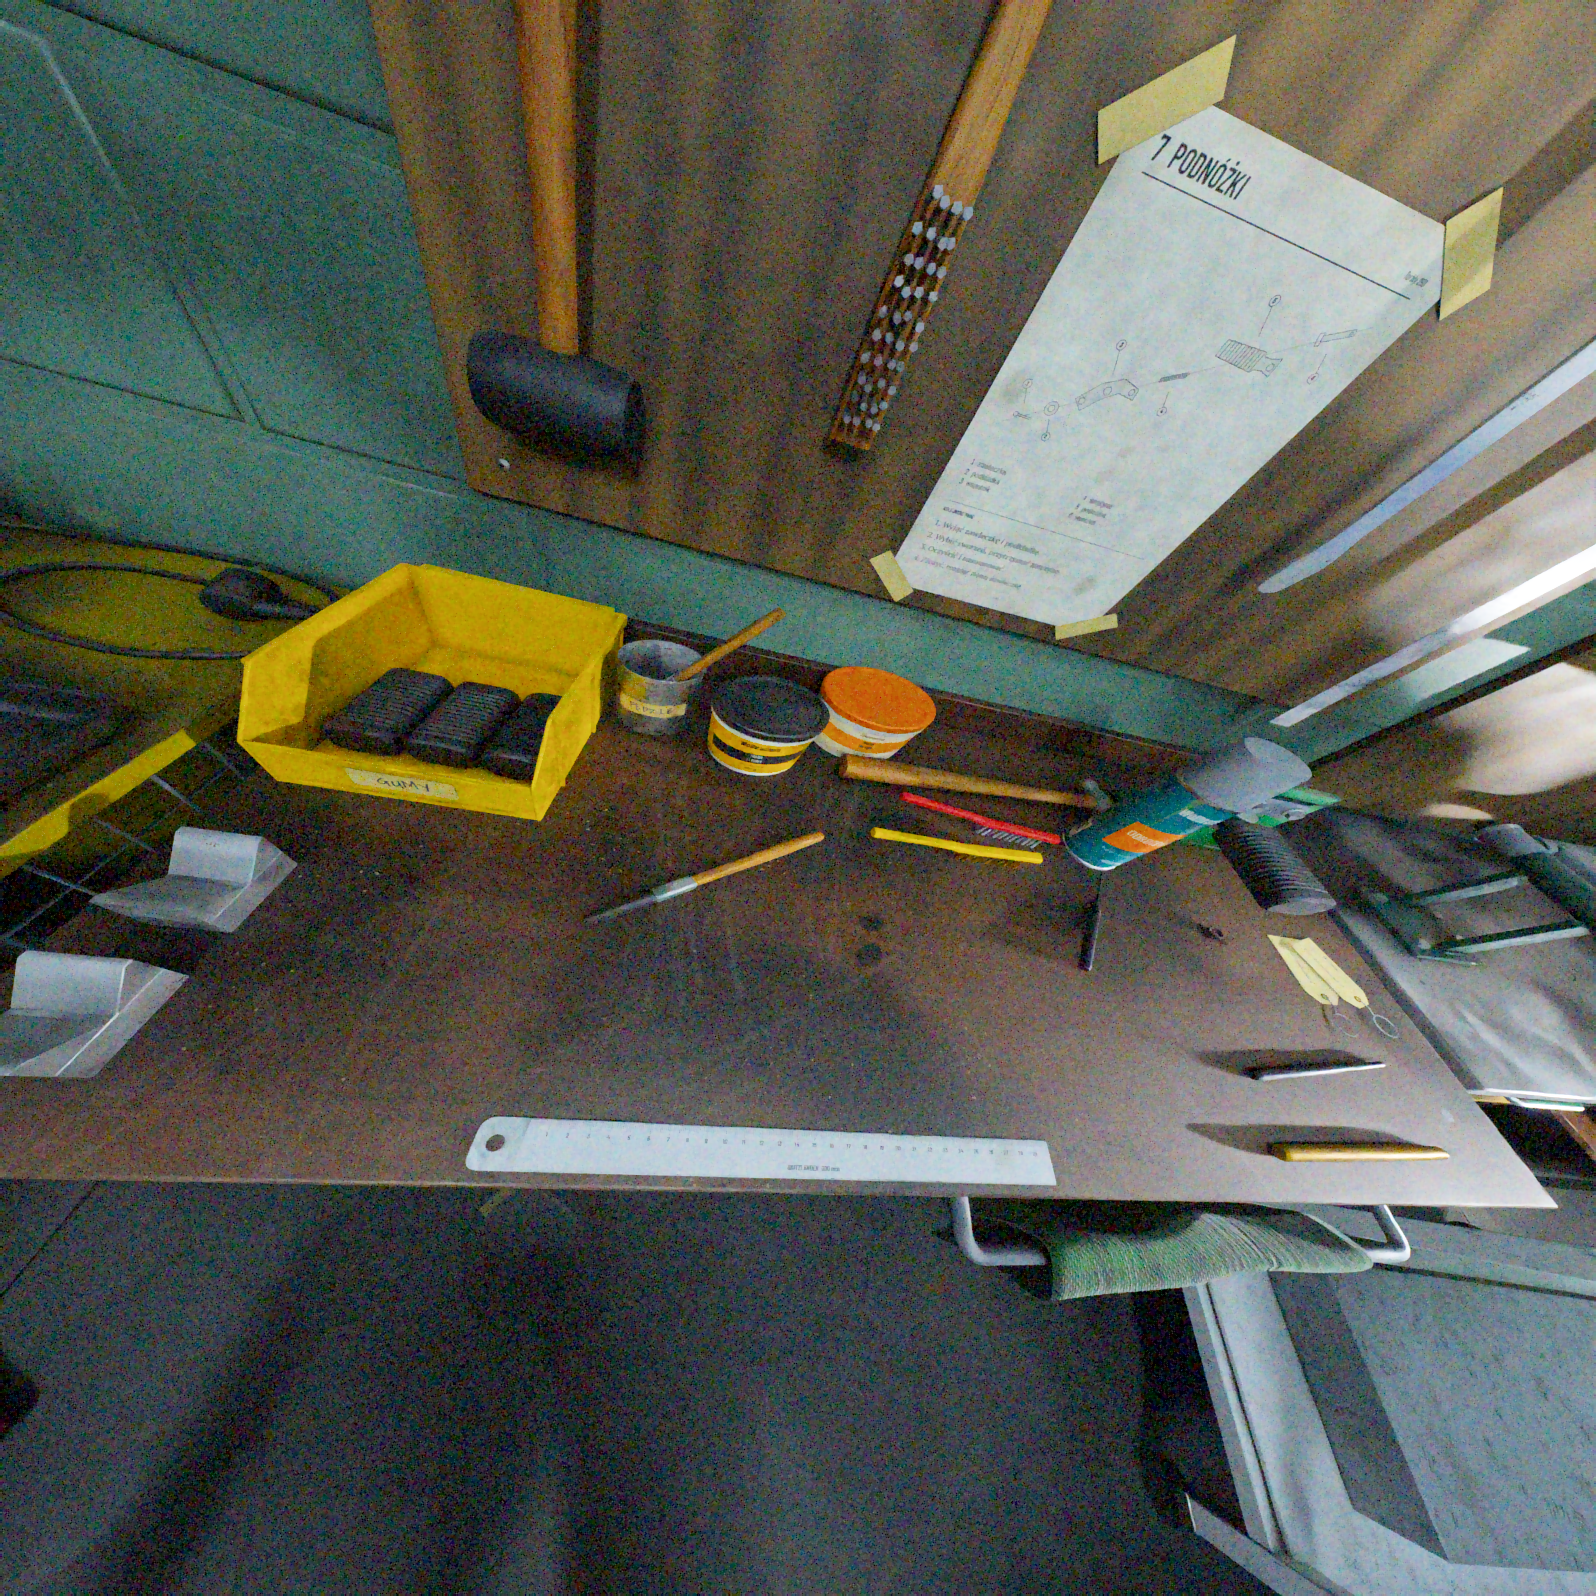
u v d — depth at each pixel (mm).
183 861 275
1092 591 458
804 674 564
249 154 274
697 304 306
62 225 301
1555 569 383
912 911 416
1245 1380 730
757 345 321
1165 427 347
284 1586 550
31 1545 530
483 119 251
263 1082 242
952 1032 352
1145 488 381
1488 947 563
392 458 405
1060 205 266
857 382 308
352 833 338
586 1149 256
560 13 202
